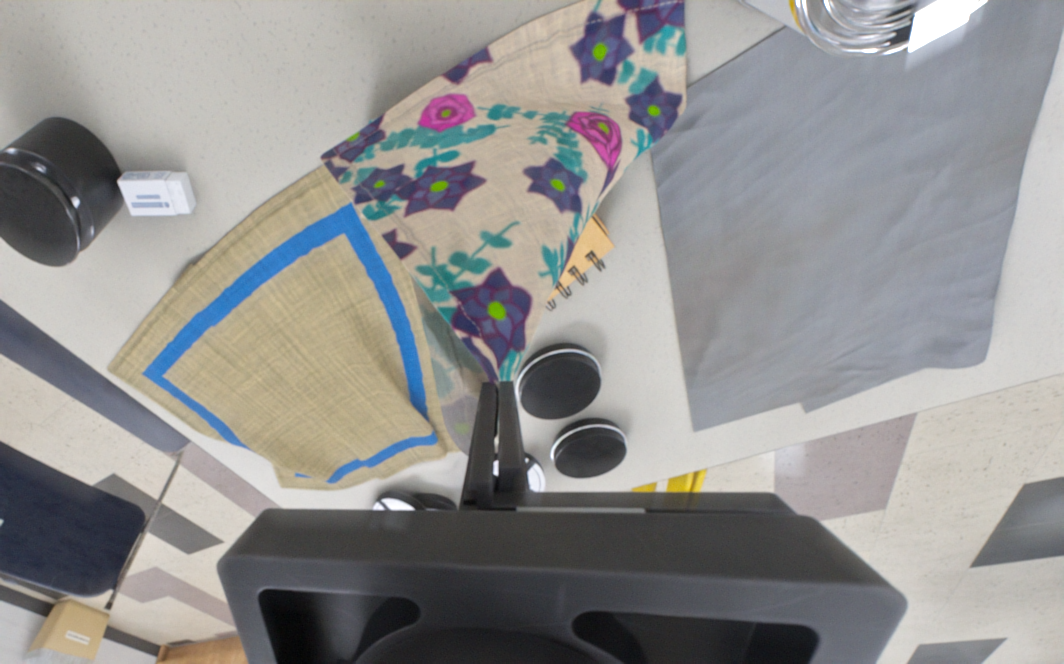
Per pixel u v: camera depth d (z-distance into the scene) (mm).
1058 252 303
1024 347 356
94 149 300
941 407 1242
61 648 3052
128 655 3691
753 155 276
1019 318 339
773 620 63
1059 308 330
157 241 358
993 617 2117
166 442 1007
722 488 1594
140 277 384
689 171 287
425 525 83
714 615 65
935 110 252
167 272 378
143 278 385
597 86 255
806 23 176
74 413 1623
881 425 1311
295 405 484
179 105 287
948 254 305
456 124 243
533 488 515
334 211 326
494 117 241
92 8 255
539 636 74
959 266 308
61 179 278
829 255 316
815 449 1408
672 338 380
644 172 290
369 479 573
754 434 453
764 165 279
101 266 380
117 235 358
